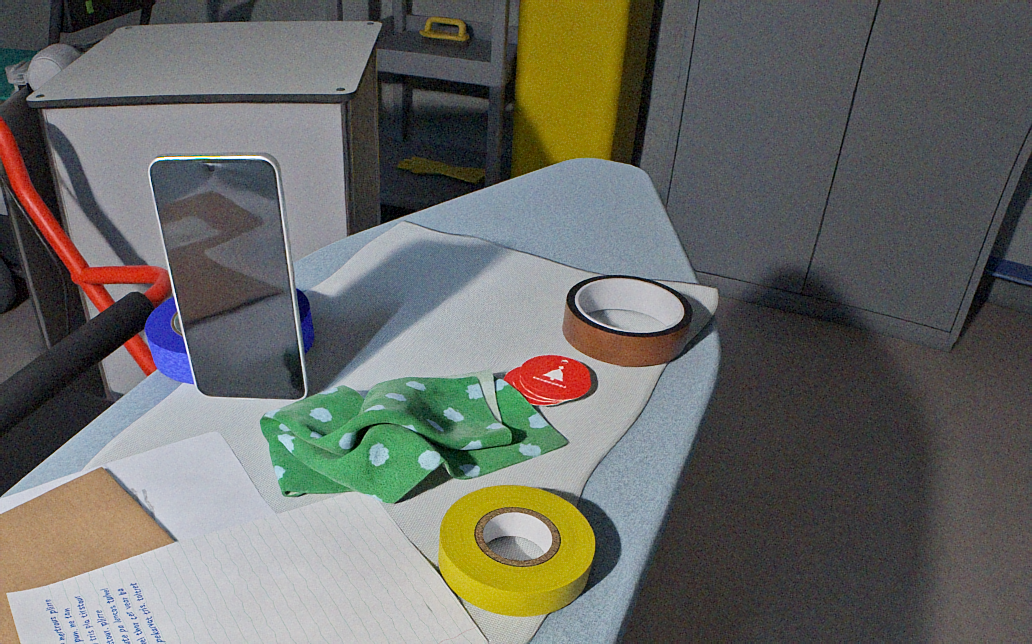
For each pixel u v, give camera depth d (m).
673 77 2.655
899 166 2.166
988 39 1.916
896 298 2.391
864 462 2.045
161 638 0.453
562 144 2.445
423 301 0.719
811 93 2.143
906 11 1.940
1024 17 1.877
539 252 0.790
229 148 1.196
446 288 0.736
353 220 1.265
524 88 2.383
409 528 0.522
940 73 1.989
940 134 2.074
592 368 0.651
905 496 1.960
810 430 2.131
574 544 0.485
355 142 1.281
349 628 0.463
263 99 1.131
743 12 2.082
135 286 1.344
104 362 1.439
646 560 0.515
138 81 1.178
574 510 0.505
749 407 2.194
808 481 1.988
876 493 1.964
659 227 0.836
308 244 1.290
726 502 1.929
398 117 2.965
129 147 1.195
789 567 1.787
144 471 0.553
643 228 0.833
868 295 2.419
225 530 0.513
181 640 0.453
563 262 0.777
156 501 0.532
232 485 0.545
